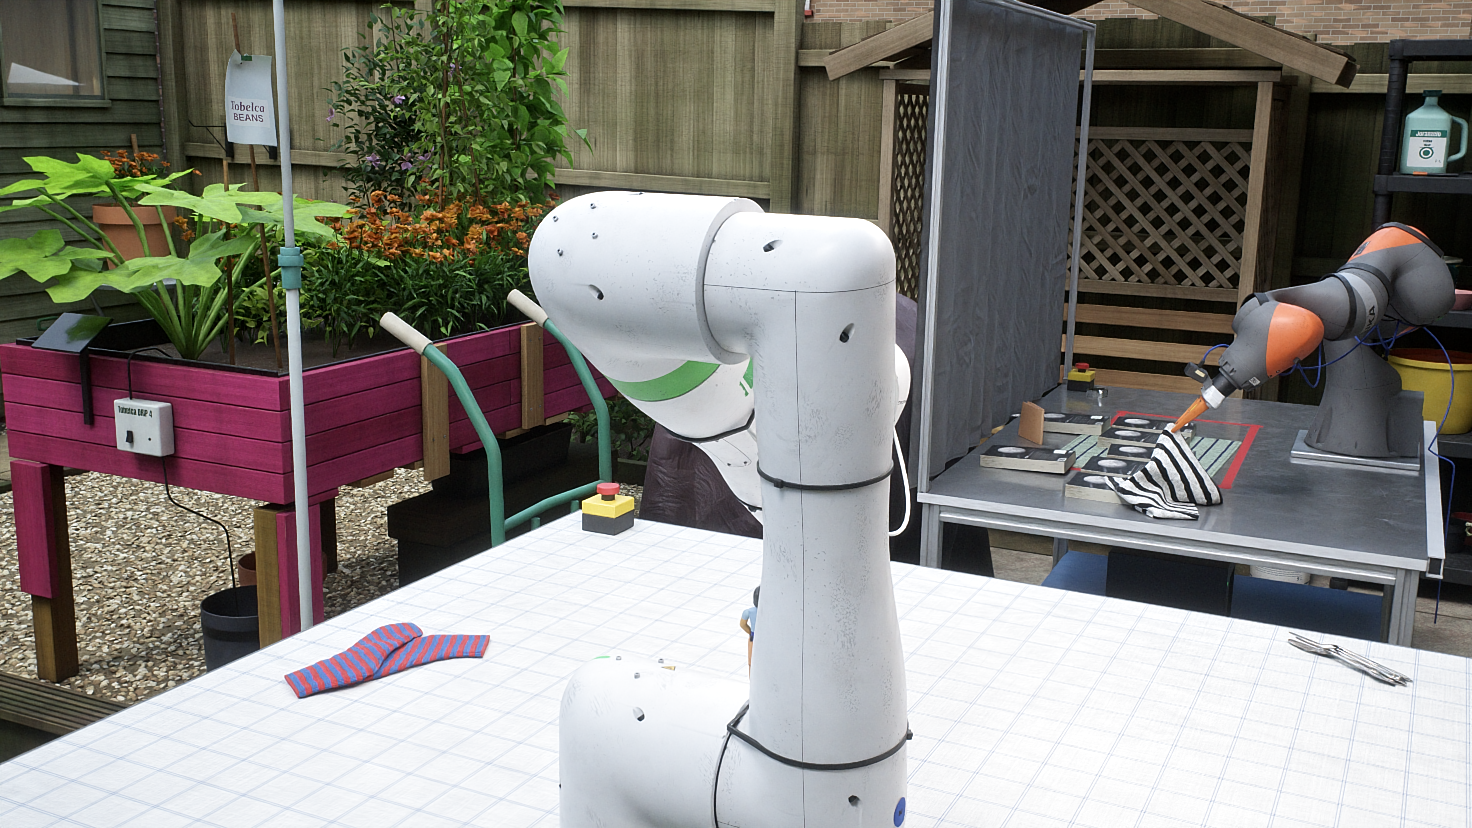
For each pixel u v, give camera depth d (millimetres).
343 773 1592
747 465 1305
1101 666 1941
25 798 1526
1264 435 3761
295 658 1916
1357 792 1596
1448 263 4783
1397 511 3057
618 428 6884
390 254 3966
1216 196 5508
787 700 1063
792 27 6054
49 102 7071
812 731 1060
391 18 6524
